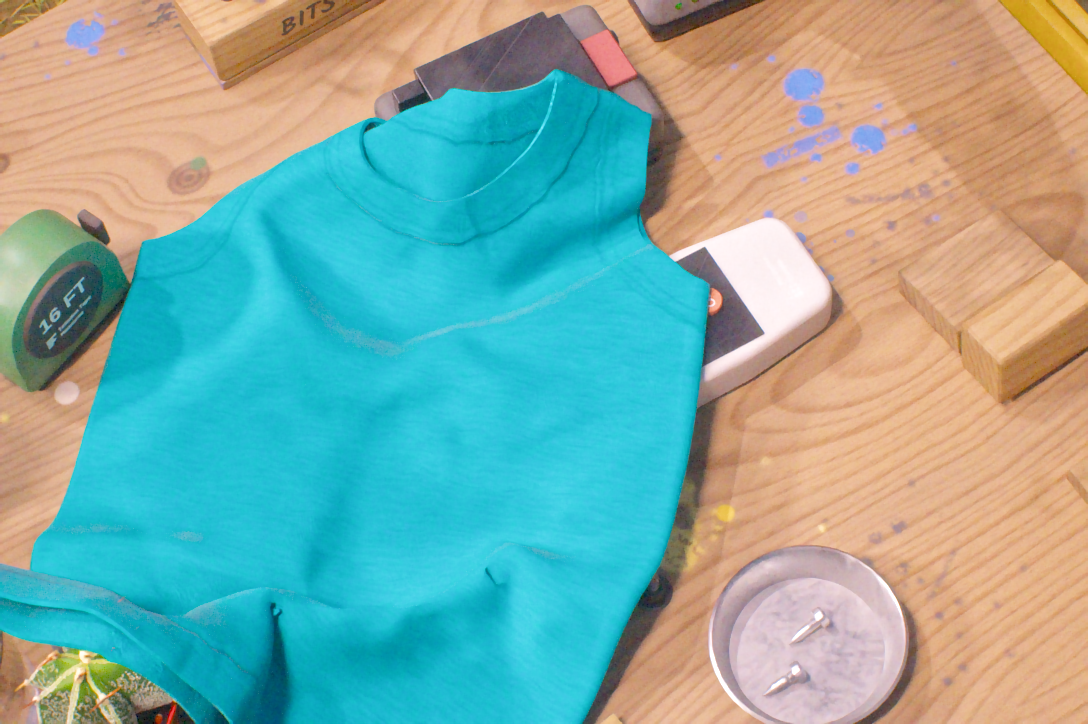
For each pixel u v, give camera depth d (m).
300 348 1.001
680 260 1.015
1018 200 1.048
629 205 1.032
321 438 0.986
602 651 0.929
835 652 0.946
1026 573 0.959
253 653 0.903
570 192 1.026
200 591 0.965
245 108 1.106
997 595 0.956
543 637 0.935
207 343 1.038
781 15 1.109
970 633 0.948
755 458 0.995
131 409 1.022
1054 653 0.941
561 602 0.932
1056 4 1.297
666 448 0.967
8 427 1.031
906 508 0.978
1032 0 1.297
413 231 1.032
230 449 0.996
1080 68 1.280
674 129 1.081
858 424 1.000
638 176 1.027
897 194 1.055
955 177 1.057
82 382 1.040
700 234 1.052
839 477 0.988
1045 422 0.993
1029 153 1.060
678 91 1.092
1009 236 1.018
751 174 1.066
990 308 0.986
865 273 1.036
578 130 1.016
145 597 0.964
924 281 1.011
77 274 1.004
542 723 0.932
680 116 1.085
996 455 0.987
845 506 0.981
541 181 1.020
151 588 0.965
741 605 0.957
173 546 0.965
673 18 1.089
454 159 1.008
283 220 1.053
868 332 1.021
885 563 0.967
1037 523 0.970
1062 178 1.052
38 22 1.143
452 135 1.005
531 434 0.975
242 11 1.088
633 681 0.950
